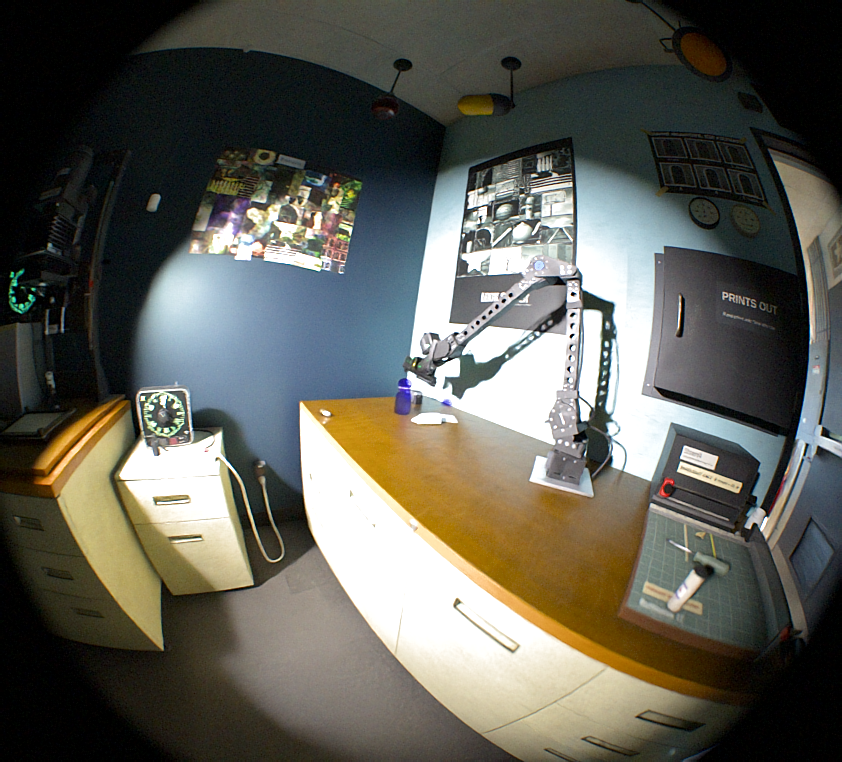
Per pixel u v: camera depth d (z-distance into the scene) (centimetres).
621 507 45.8
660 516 36.1
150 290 55.2
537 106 69.1
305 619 65.5
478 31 34.0
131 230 39.6
